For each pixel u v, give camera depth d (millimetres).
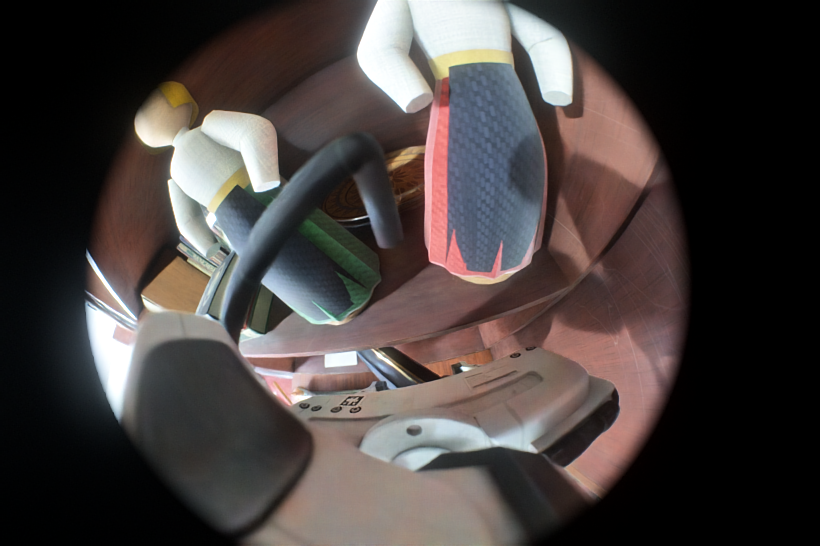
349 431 64
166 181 65
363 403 92
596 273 63
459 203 74
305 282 101
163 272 160
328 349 142
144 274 105
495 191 59
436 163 68
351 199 242
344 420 75
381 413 76
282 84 105
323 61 95
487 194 62
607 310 54
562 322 115
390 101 194
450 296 125
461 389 79
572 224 68
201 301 186
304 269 95
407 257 161
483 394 67
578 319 89
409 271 152
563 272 91
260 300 201
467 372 98
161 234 127
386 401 89
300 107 174
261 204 67
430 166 76
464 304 117
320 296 113
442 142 58
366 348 140
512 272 108
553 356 62
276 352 165
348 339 140
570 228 71
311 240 94
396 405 82
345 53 94
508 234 75
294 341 163
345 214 197
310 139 236
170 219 138
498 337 302
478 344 459
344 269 116
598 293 63
